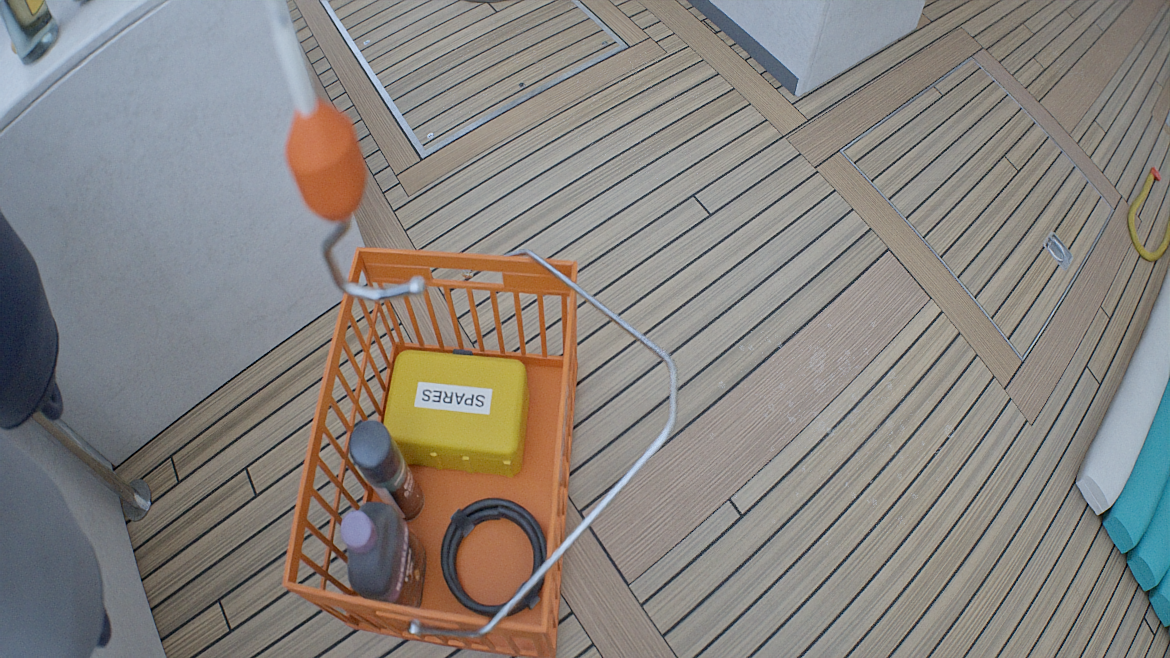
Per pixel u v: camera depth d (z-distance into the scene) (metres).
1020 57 1.527
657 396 1.039
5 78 0.511
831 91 1.382
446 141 1.279
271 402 1.015
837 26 1.259
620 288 1.128
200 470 0.953
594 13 1.479
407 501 0.881
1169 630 0.786
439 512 0.941
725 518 0.950
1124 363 1.076
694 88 1.363
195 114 0.694
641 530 0.941
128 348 0.826
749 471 0.984
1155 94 1.559
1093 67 1.565
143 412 0.921
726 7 1.409
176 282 0.828
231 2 0.635
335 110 0.409
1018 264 1.181
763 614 0.883
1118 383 1.054
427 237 1.171
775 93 1.367
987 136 1.353
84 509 0.759
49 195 0.592
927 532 0.933
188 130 0.700
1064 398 1.040
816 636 0.866
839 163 1.279
